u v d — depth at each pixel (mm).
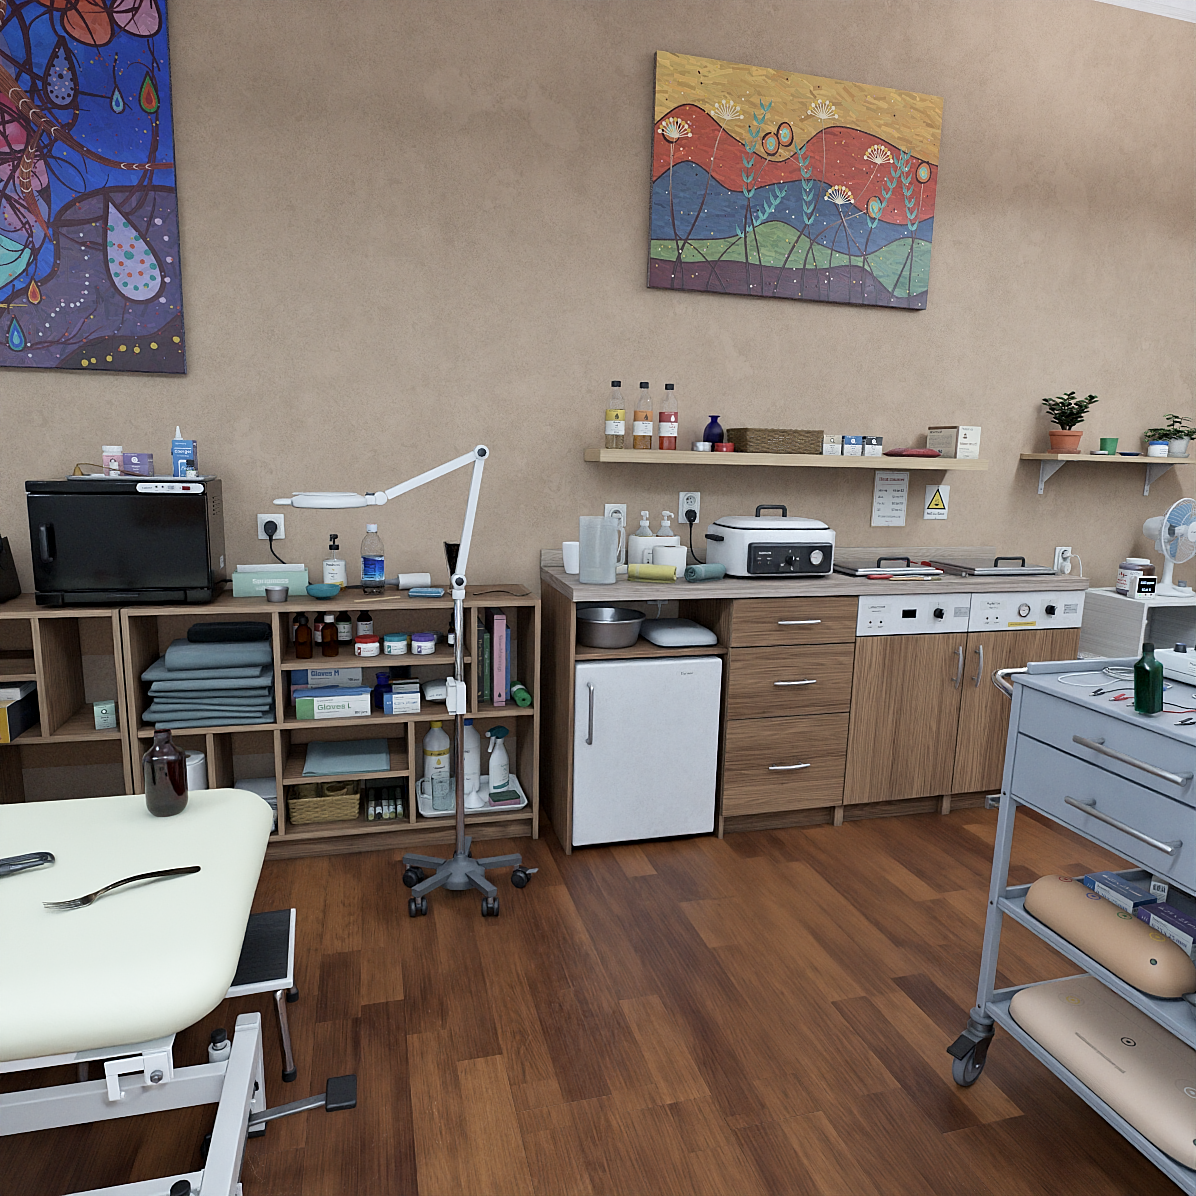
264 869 2512
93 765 2672
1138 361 3477
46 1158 1469
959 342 3237
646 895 2419
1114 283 3379
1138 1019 1549
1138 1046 1476
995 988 2022
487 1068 1721
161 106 2378
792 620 2702
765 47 2842
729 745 2720
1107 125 3245
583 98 2715
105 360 2452
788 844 2761
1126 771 1353
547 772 2910
